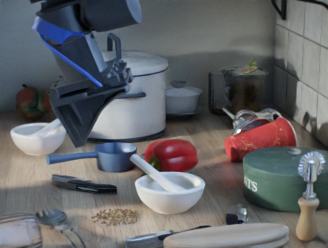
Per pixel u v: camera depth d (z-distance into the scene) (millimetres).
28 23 1730
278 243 998
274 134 1411
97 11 968
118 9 962
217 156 1454
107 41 1607
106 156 1353
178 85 1698
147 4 1754
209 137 1577
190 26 1782
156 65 1522
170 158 1297
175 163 1299
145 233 1104
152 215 1170
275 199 1180
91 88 1015
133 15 971
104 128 1522
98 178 1334
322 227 1122
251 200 1213
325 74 1491
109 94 1029
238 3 1781
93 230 1114
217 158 1442
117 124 1519
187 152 1318
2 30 1727
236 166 1397
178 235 986
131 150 1406
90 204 1214
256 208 1197
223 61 1818
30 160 1430
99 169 1376
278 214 1173
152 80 1526
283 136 1412
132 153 1364
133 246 1046
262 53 1825
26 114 1667
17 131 1486
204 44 1800
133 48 1780
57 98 1007
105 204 1215
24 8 1719
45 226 1127
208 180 1324
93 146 1516
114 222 1137
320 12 1500
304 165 1041
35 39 1743
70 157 1340
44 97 1680
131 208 1198
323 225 1130
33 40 1743
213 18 1784
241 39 1808
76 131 1055
